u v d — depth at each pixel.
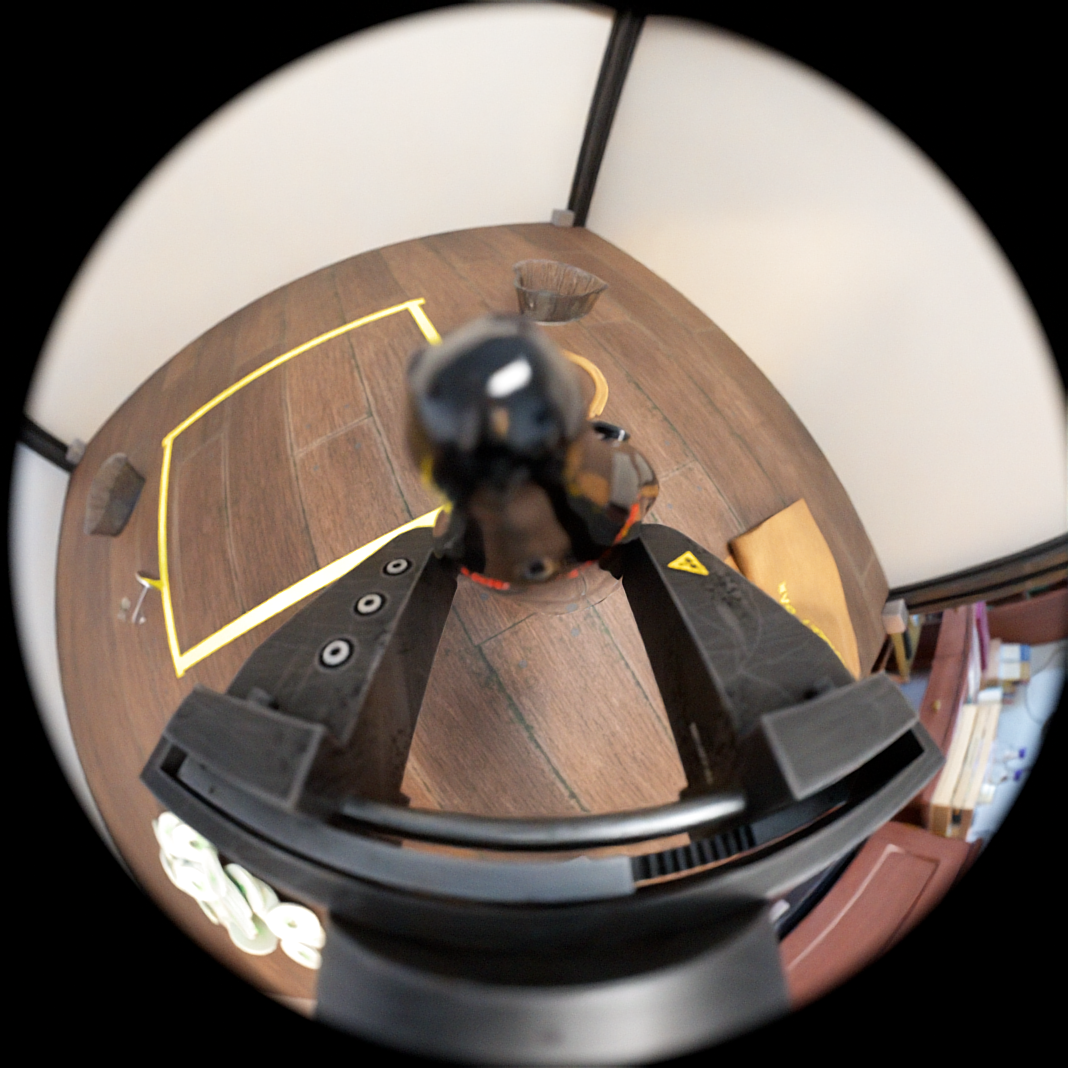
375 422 0.256
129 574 0.150
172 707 0.131
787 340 0.325
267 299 0.304
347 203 0.259
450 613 0.218
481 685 0.205
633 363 0.333
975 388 0.103
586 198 0.422
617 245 0.472
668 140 0.218
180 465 0.203
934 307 0.107
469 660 0.210
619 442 0.064
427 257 0.368
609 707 0.213
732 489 0.296
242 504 0.210
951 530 0.191
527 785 0.185
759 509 0.296
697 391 0.338
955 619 0.441
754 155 0.155
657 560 0.077
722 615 0.058
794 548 0.272
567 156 0.326
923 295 0.111
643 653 0.230
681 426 0.311
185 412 0.222
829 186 0.116
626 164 0.308
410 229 0.373
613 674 0.221
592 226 0.482
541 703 0.207
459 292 0.338
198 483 0.204
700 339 0.385
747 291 0.332
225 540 0.197
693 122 0.164
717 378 0.357
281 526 0.213
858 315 0.207
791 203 0.177
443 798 0.172
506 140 0.262
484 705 0.201
